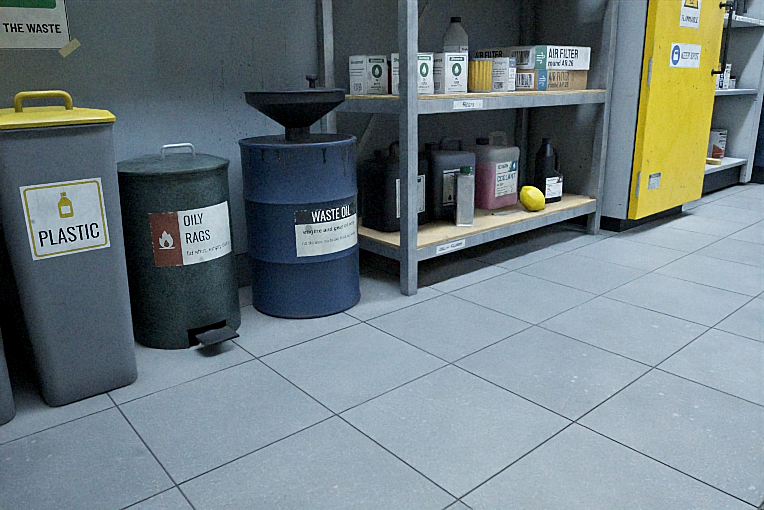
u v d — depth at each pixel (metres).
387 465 0.913
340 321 1.464
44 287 1.017
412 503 0.829
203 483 0.876
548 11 2.261
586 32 2.159
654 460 0.908
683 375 1.166
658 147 2.161
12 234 0.970
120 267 1.097
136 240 1.257
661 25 1.989
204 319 1.326
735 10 2.804
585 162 2.272
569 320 1.445
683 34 2.108
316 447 0.961
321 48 1.700
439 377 1.181
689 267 1.825
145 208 1.227
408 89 1.460
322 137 1.528
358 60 1.672
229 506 0.827
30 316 1.022
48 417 1.054
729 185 3.184
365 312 1.518
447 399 1.099
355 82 1.702
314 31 1.702
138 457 0.938
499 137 2.345
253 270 1.515
